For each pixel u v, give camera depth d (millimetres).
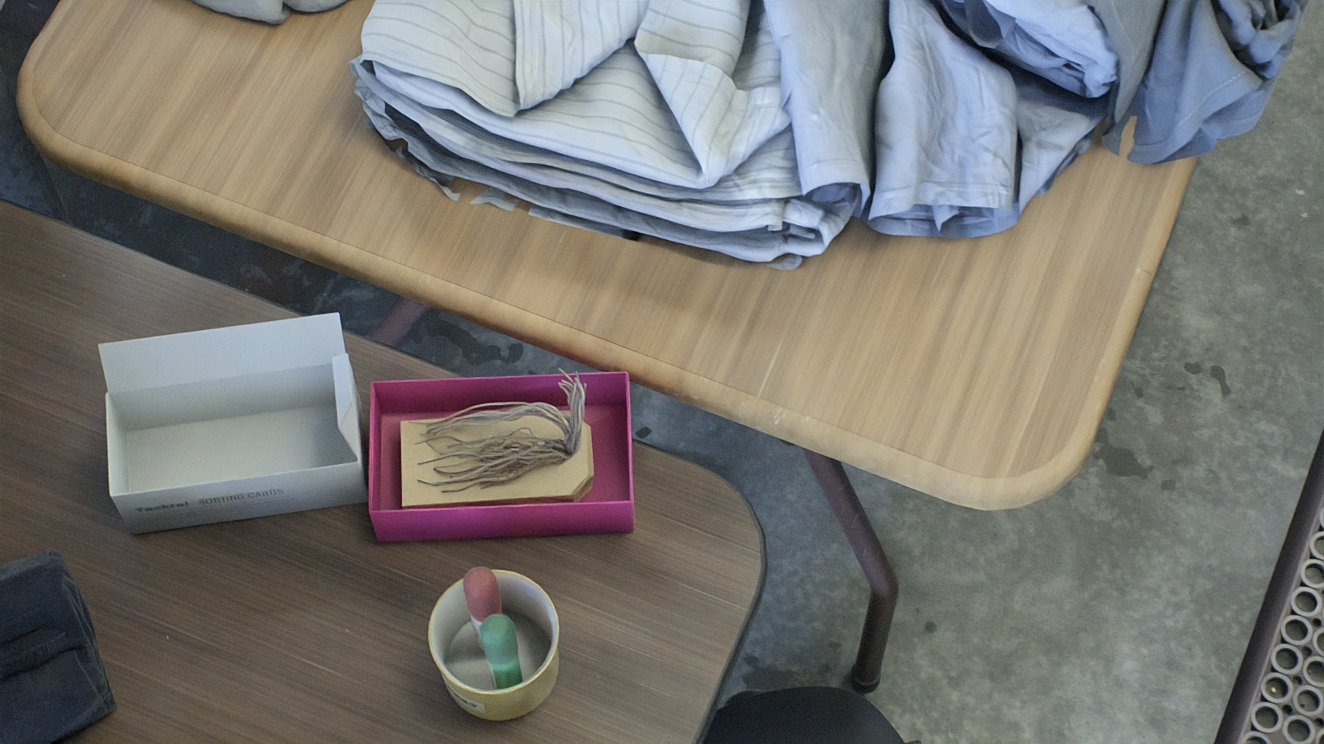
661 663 1472
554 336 1546
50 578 1429
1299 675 2233
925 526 2316
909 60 1514
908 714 2230
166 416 1533
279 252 2464
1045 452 1501
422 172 1597
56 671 1407
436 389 1520
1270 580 2285
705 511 1518
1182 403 2373
